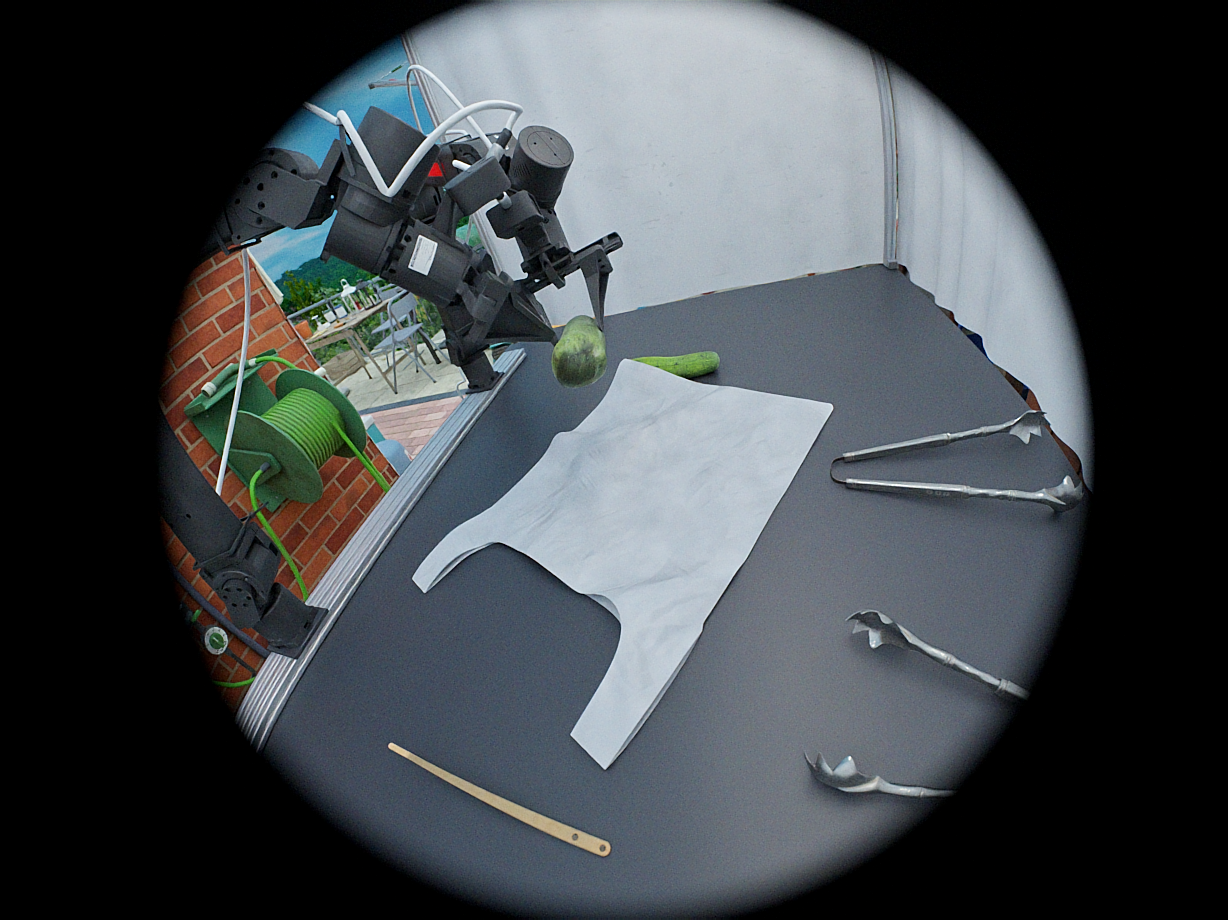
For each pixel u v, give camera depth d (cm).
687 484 50.6
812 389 58.8
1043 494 32.4
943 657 26.5
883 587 34.2
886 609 32.7
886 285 78.3
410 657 42.4
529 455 66.6
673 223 91.7
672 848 24.4
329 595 50.6
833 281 86.3
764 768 26.8
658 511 48.0
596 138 83.0
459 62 75.7
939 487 37.9
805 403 55.6
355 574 53.1
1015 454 39.6
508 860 25.8
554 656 38.3
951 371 53.0
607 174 87.4
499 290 31.9
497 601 45.3
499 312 35.6
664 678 32.9
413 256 30.7
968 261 54.7
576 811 27.7
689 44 68.9
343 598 51.2
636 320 99.6
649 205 89.6
